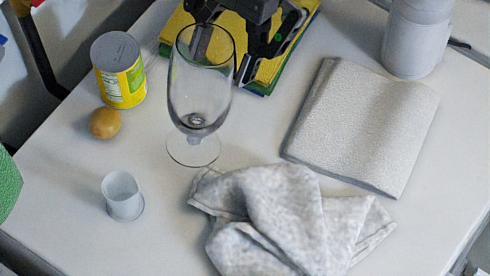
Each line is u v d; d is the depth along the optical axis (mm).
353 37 1420
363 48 1412
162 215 1303
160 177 1326
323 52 1409
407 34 1288
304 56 1406
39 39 1334
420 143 1330
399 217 1301
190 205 1309
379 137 1322
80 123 1361
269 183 1259
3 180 702
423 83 1340
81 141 1349
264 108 1371
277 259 1242
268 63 1345
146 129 1357
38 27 1387
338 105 1356
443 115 1366
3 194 713
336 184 1322
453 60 1404
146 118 1364
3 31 1314
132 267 1272
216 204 1270
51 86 1437
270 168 1271
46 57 1377
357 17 1435
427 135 1353
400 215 1303
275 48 864
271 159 1337
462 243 1289
